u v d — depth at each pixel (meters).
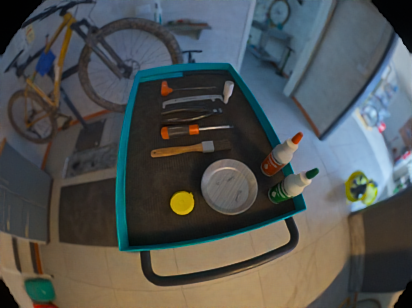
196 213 0.288
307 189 1.212
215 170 0.314
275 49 2.172
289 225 0.263
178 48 0.618
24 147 0.679
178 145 0.357
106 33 0.389
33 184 0.653
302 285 0.792
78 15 0.314
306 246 0.963
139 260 0.862
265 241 0.992
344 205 1.146
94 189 1.058
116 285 0.728
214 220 0.284
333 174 1.319
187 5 0.650
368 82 0.560
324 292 0.710
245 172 0.310
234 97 0.461
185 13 0.723
